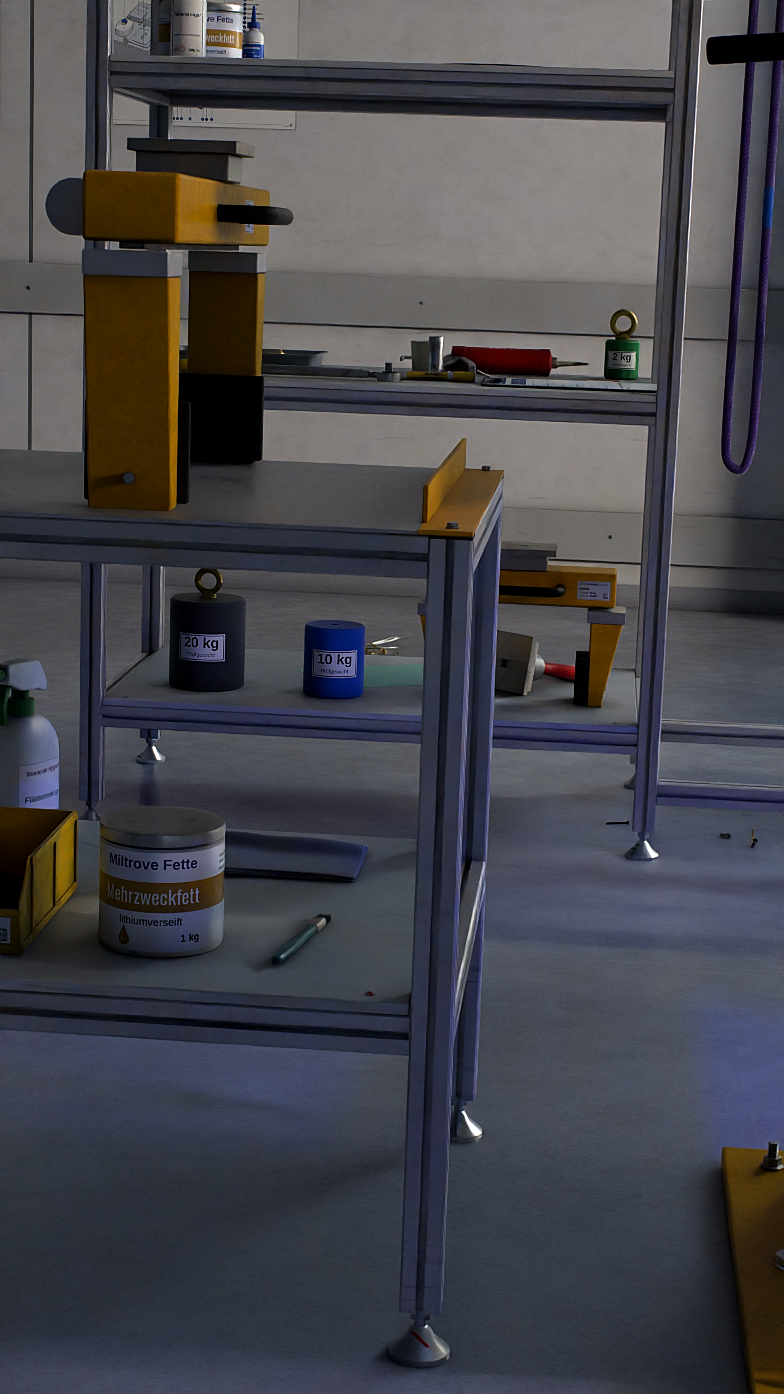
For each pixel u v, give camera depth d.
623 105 4.458
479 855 2.746
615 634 4.245
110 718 4.198
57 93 7.007
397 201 6.974
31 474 2.465
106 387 2.144
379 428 7.105
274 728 4.171
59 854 2.430
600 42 6.836
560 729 4.126
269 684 4.382
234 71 3.965
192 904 2.289
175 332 2.148
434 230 6.980
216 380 2.650
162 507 2.175
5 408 7.199
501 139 6.913
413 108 4.495
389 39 6.890
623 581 7.124
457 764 2.134
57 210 2.203
